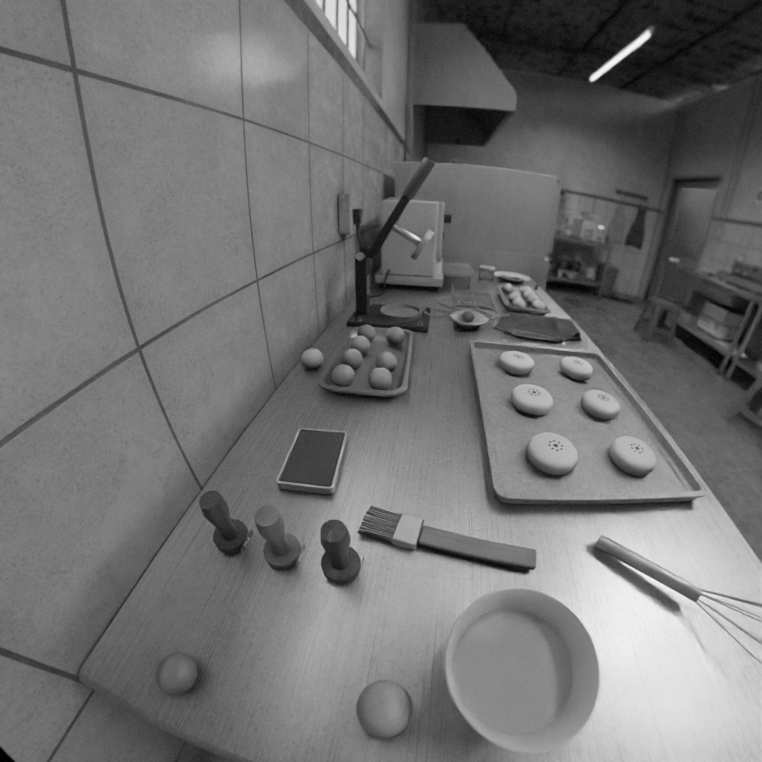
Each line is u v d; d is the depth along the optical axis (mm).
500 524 311
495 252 1403
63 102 137
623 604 217
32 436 158
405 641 209
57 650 152
